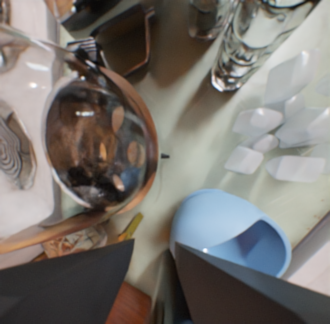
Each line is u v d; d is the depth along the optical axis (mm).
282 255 98
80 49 81
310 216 130
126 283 251
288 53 104
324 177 118
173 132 148
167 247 197
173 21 120
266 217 89
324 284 137
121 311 210
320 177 119
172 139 150
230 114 127
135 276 240
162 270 162
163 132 151
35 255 241
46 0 85
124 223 211
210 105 130
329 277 134
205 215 92
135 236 211
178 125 144
